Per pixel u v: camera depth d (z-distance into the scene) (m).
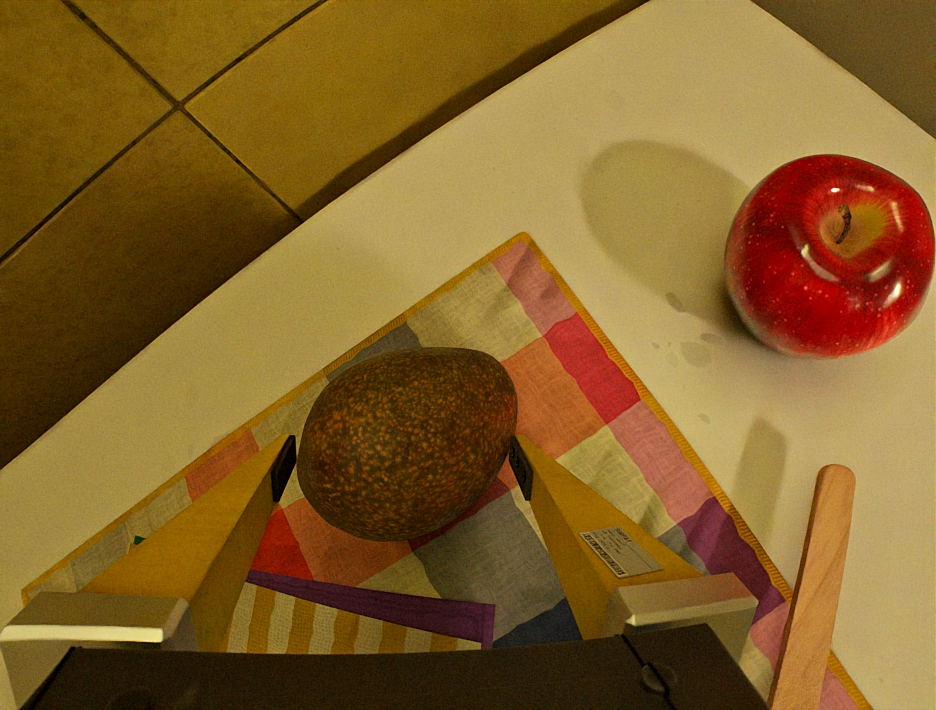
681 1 0.292
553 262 0.259
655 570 0.116
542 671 0.078
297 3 0.256
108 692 0.065
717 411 0.219
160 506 0.271
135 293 0.353
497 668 0.078
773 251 0.160
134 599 0.088
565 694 0.073
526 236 0.265
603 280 0.249
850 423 0.202
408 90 0.347
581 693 0.073
